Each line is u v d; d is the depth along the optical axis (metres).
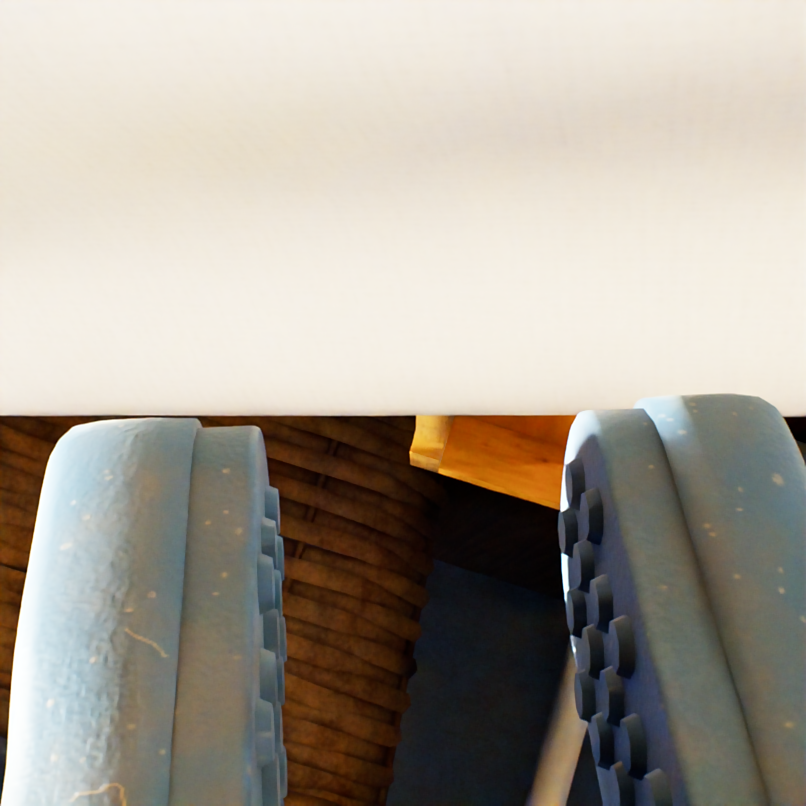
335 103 0.103
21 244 0.141
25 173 0.125
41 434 0.607
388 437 0.631
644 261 0.131
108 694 0.056
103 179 0.125
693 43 0.090
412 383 0.154
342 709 0.586
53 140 0.116
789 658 0.058
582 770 1.308
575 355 0.145
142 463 0.066
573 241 0.129
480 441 0.295
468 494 0.801
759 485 0.065
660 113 0.102
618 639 0.062
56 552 0.063
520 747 1.526
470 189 0.122
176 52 0.096
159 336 0.154
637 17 0.088
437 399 0.157
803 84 0.095
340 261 0.137
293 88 0.100
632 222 0.125
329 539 0.601
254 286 0.143
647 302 0.136
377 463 0.623
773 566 0.062
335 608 0.594
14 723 0.057
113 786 0.053
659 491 0.066
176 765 0.054
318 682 0.585
